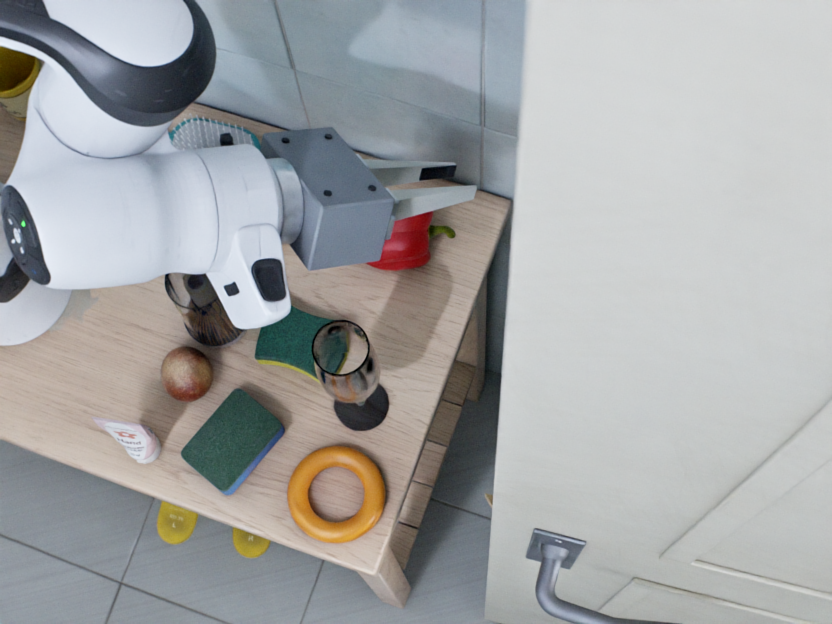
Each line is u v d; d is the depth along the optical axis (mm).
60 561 2076
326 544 1324
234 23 1230
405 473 1342
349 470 1343
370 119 1348
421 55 1171
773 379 488
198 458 1313
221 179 863
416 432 1353
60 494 2103
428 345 1376
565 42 291
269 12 1184
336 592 2066
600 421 622
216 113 1443
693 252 391
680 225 374
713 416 560
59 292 1368
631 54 288
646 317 460
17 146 1435
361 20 1143
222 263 887
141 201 830
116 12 760
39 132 835
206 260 875
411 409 1359
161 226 839
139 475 1341
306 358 1344
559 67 303
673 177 344
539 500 874
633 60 291
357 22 1149
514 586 1449
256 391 1363
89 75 760
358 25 1154
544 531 991
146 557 2078
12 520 2092
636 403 574
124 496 2103
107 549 2082
